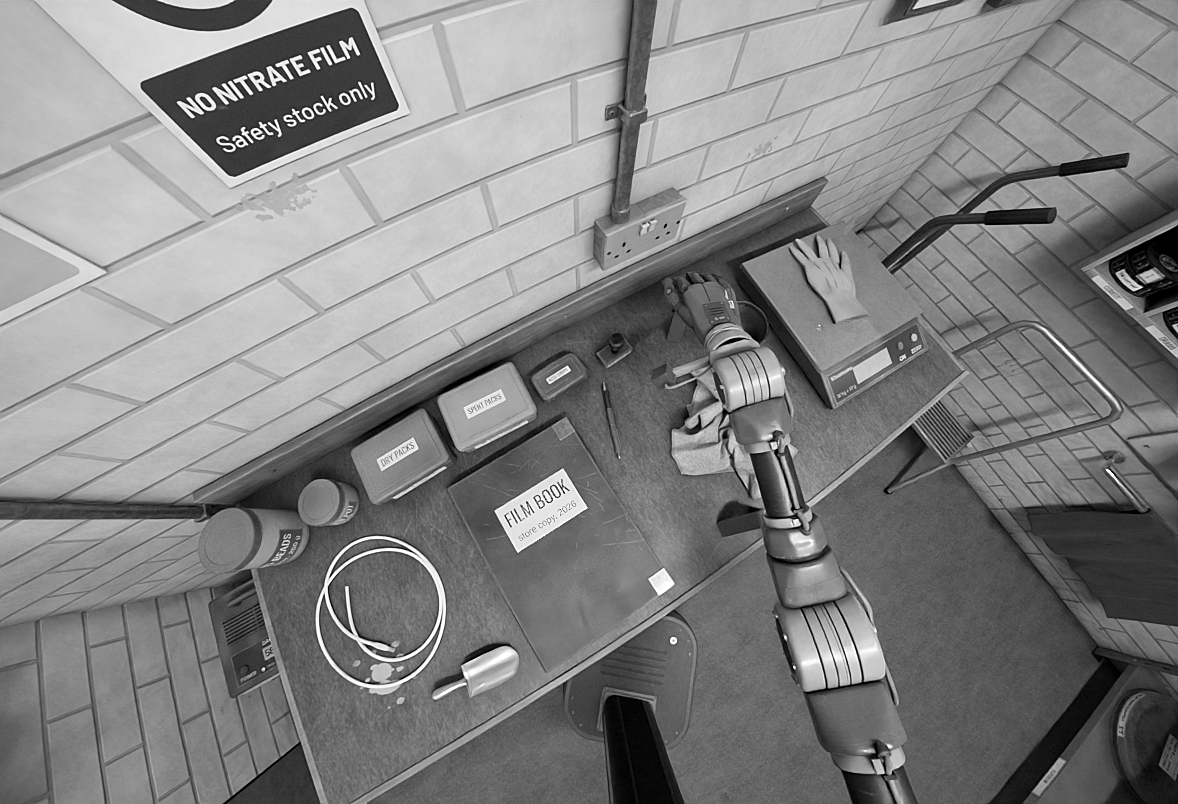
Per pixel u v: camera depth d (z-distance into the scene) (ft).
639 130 1.391
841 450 2.141
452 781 3.638
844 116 2.053
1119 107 2.336
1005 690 3.960
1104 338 2.995
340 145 0.890
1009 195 3.163
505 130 1.110
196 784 2.163
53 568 1.581
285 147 0.814
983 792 3.584
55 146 0.589
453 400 2.034
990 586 4.405
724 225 2.413
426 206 1.191
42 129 0.563
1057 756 3.690
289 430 1.785
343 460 2.074
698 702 3.971
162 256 0.850
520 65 0.962
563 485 1.970
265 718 2.841
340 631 1.752
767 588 4.431
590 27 0.964
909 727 3.844
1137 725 3.320
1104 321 2.948
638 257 2.252
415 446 1.937
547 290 2.035
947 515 4.747
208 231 0.870
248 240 0.949
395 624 1.775
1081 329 3.119
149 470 1.435
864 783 0.995
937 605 4.331
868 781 0.990
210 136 0.713
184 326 1.034
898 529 4.684
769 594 4.405
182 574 2.478
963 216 2.426
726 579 4.472
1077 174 2.697
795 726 3.871
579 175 1.439
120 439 1.220
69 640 1.971
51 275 0.729
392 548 1.898
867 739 1.023
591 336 2.388
